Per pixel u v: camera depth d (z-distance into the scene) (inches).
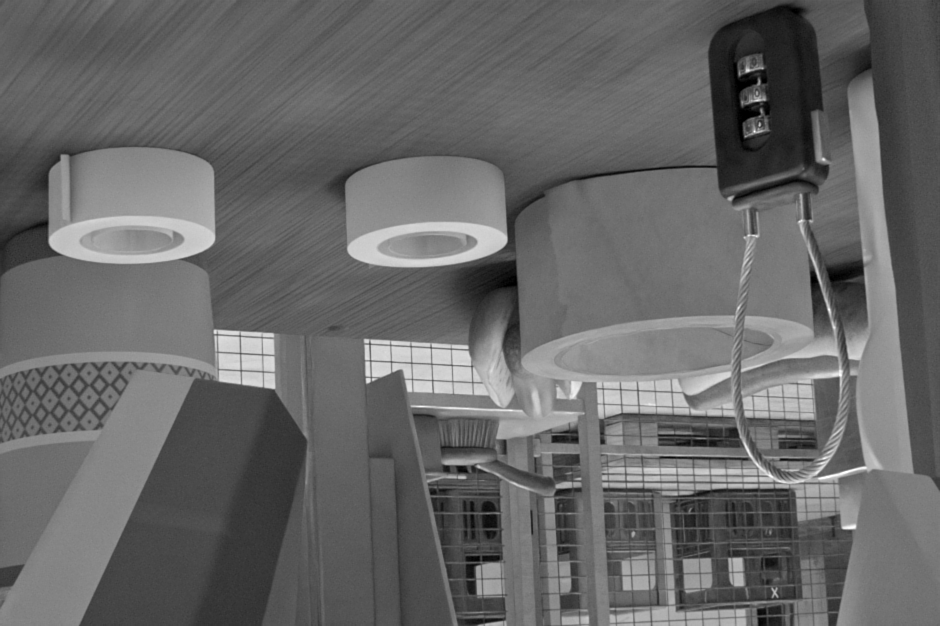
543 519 222.06
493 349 27.55
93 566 2.57
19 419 23.59
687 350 26.79
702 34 18.94
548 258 24.24
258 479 3.04
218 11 17.51
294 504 3.20
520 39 18.79
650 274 23.29
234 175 22.68
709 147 22.80
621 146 22.55
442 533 218.01
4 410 23.86
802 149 17.84
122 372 23.51
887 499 3.32
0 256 25.57
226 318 30.32
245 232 25.27
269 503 3.02
